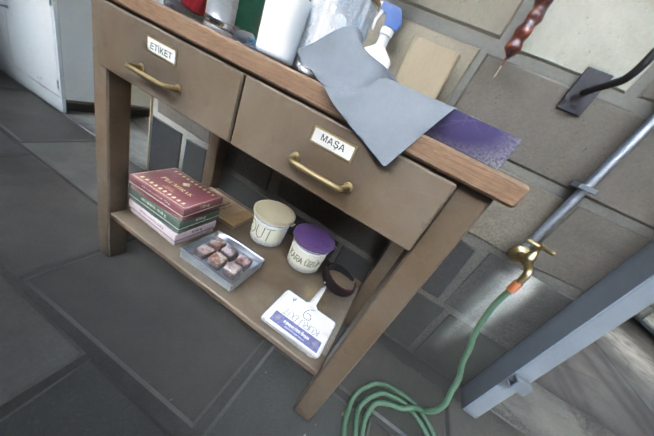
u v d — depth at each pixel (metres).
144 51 0.477
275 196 1.057
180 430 0.559
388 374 0.900
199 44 0.425
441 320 0.932
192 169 1.195
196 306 0.815
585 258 0.698
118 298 0.735
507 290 0.671
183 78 0.460
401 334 1.014
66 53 1.348
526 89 0.639
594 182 0.609
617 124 0.594
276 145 0.427
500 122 0.679
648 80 0.559
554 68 0.611
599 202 0.652
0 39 1.487
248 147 0.450
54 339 0.598
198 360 0.687
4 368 0.525
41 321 0.616
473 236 0.800
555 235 0.710
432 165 0.341
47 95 1.472
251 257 0.818
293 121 0.401
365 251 0.966
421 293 0.930
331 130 0.381
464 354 0.735
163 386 0.609
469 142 0.336
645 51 0.544
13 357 0.544
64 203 0.939
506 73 0.645
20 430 0.467
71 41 1.341
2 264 0.688
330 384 0.586
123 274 0.803
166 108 1.144
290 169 0.430
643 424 1.280
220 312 0.832
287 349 0.616
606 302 0.647
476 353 0.911
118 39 0.493
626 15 0.539
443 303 0.908
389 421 0.762
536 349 0.760
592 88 0.551
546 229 0.677
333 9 0.402
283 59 0.421
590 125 0.612
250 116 0.429
